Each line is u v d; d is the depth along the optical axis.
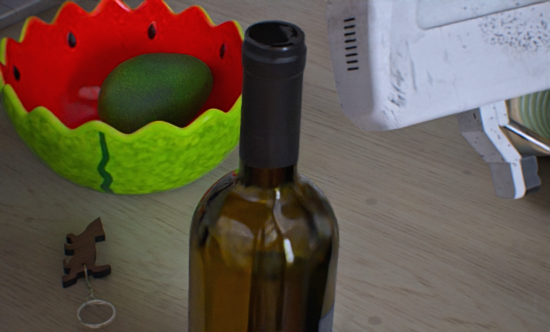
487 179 1.051
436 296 0.924
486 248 0.974
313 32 1.249
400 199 1.022
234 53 1.072
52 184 1.019
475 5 0.590
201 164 0.977
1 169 1.033
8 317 0.885
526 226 0.999
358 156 1.071
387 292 0.925
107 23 1.099
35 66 1.064
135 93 1.020
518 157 0.606
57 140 0.944
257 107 0.608
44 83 1.071
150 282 0.923
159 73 1.028
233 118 0.966
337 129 1.105
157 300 0.907
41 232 0.967
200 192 1.019
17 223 0.975
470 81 0.585
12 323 0.881
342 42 0.586
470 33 0.586
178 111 1.034
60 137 0.942
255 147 0.620
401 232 0.986
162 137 0.934
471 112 0.603
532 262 0.962
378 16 0.562
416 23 0.575
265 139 0.616
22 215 0.983
